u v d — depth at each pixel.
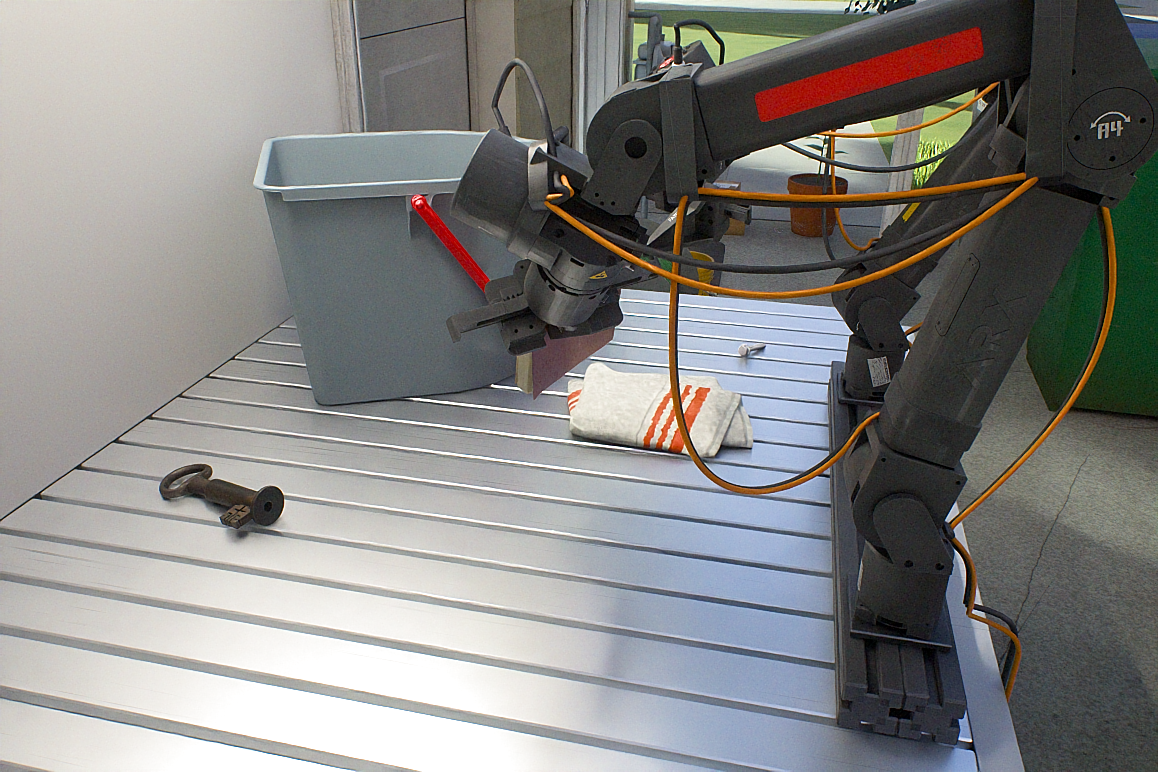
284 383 1.127
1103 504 2.279
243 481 0.920
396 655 0.697
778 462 0.965
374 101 1.972
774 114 0.520
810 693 0.666
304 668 0.684
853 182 5.384
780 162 5.866
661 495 0.905
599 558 0.811
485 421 1.042
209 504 0.882
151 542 0.825
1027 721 1.634
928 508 0.607
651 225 2.449
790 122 0.519
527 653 0.701
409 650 0.714
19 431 0.865
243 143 1.167
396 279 1.019
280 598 0.757
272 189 0.936
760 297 0.509
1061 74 0.470
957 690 0.615
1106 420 2.688
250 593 0.762
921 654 0.646
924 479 0.599
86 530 0.841
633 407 0.996
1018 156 0.511
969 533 2.159
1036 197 0.518
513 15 2.479
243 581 0.776
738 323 1.322
